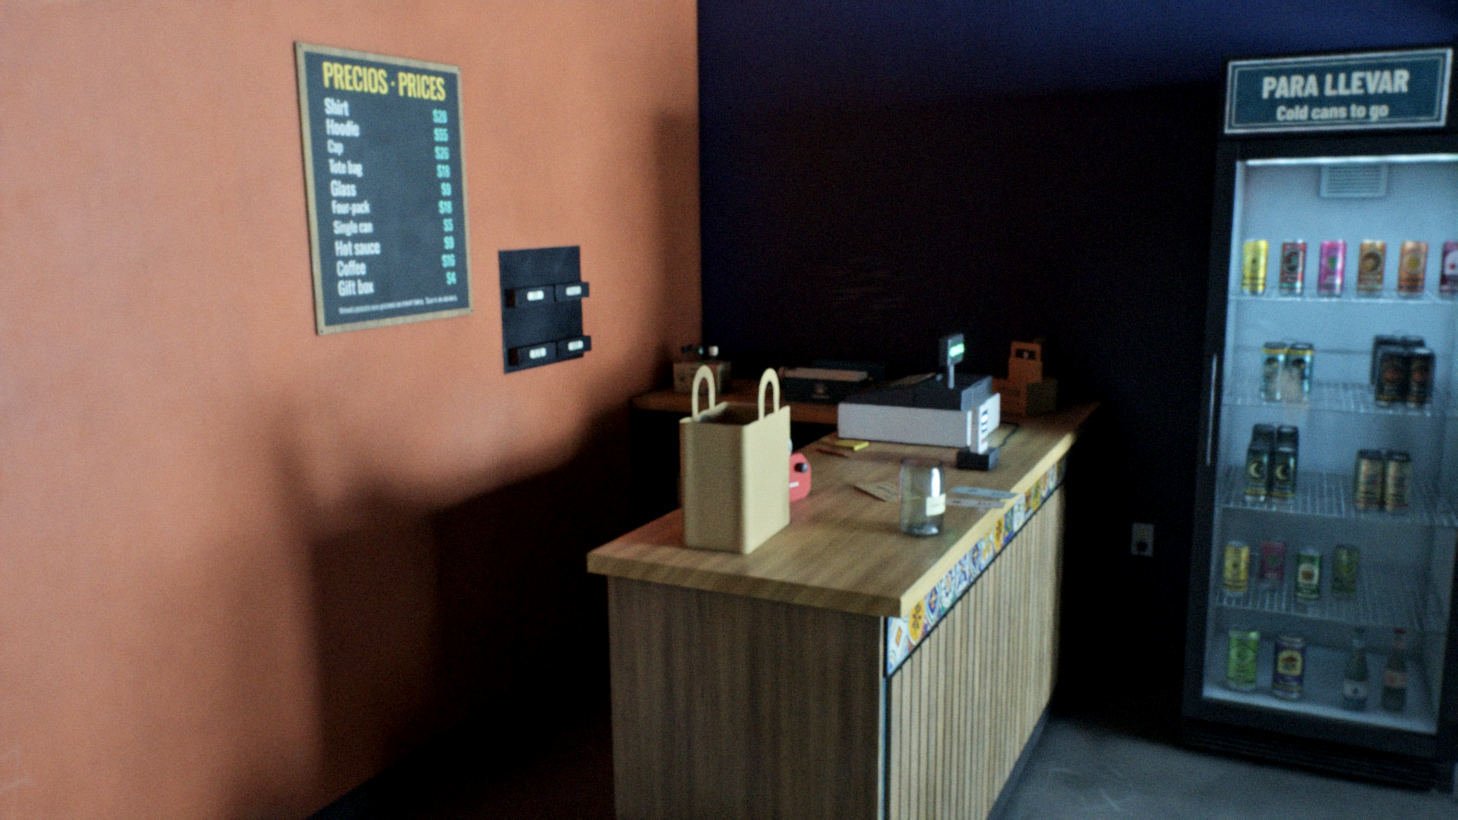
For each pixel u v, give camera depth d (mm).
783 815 2228
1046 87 3943
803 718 2171
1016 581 3030
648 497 4320
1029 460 3096
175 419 2514
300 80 2742
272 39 2675
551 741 3561
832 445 3296
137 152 2389
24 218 2188
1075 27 3869
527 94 3552
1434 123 2863
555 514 3846
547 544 3816
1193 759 3396
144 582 2473
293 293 2783
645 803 2373
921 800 2339
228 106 2580
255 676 2760
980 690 2743
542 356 3636
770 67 4374
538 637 3807
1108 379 4013
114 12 2322
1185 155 3785
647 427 4278
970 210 4128
